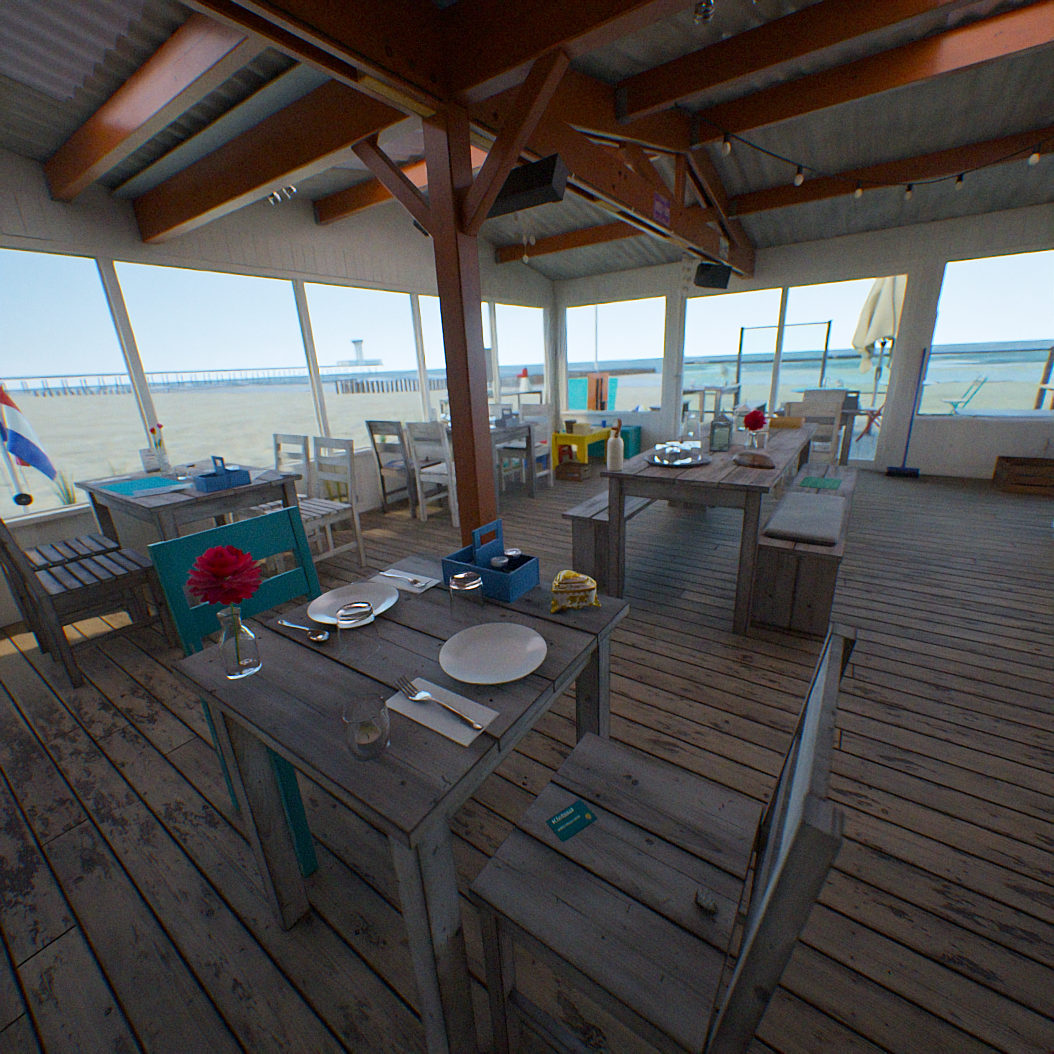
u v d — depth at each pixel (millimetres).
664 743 1707
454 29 1502
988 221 4317
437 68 1523
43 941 1190
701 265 4252
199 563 855
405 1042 980
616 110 2451
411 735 755
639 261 5967
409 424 4018
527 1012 865
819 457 4216
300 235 3854
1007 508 3928
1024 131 3270
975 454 4807
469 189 1714
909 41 2661
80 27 1717
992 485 4573
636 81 2369
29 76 1979
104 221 2892
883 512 3977
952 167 3467
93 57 1851
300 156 2039
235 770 1038
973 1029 960
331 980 1086
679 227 3390
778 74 2796
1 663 2408
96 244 2877
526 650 949
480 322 1858
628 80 2387
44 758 1777
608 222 4984
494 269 5792
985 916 1147
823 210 4455
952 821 1379
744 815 926
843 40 1925
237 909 1241
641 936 739
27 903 1280
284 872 1153
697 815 930
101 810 1549
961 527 3572
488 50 1460
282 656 984
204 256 3336
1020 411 4940
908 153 3592
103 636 2239
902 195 4150
